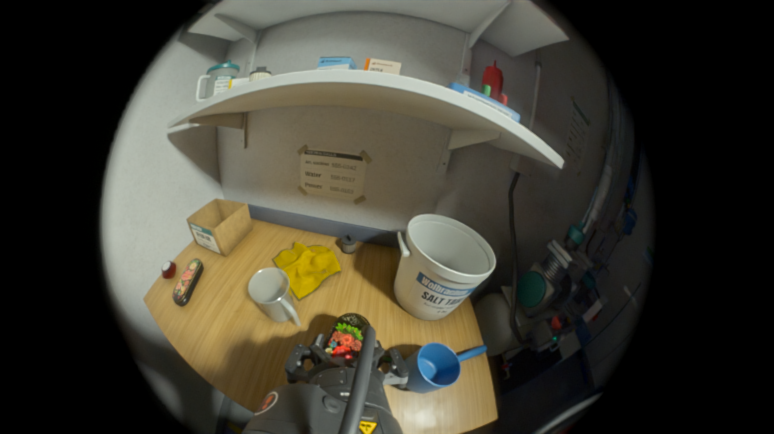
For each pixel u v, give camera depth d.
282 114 0.371
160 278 0.171
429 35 0.229
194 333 0.149
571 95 0.177
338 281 0.406
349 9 0.172
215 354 0.147
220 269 0.318
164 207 0.215
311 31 0.223
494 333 0.381
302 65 0.291
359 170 0.460
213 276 0.290
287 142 0.419
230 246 0.378
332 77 0.142
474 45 0.221
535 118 0.298
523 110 0.298
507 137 0.193
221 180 0.487
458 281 0.246
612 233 0.423
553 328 0.222
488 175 0.432
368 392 0.082
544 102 0.254
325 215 0.548
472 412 0.143
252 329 0.234
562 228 0.492
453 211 0.508
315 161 0.450
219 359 0.144
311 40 0.243
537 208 0.463
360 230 0.538
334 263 0.434
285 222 0.542
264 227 0.520
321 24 0.211
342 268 0.447
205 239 0.328
